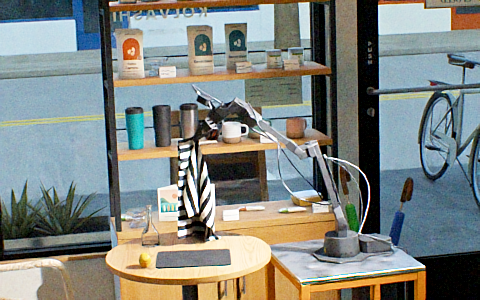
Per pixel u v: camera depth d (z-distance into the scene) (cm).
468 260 536.3
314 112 491.9
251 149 459.3
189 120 460.4
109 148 472.7
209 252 384.1
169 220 468.4
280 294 472.4
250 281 468.3
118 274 368.7
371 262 388.4
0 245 479.3
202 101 386.5
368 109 509.6
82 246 489.8
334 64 460.3
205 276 358.1
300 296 372.5
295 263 390.6
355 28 493.5
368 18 501.7
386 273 378.2
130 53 444.8
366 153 514.1
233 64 466.8
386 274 378.3
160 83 445.6
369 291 455.4
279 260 395.3
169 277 358.4
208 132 387.1
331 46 458.6
